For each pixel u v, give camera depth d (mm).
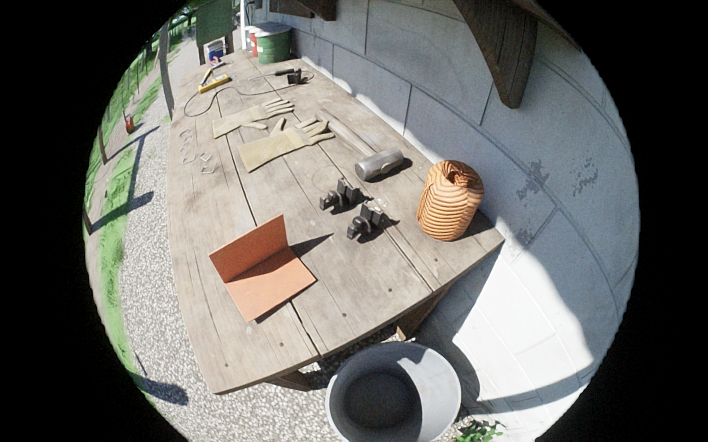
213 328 357
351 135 605
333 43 760
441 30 396
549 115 300
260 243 400
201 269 418
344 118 704
